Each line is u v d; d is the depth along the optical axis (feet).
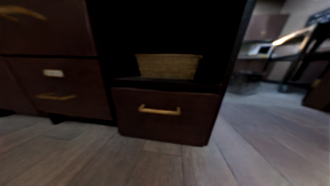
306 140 1.186
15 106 1.149
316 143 1.140
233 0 0.664
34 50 0.788
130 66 1.197
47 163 0.782
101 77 0.798
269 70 8.188
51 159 0.817
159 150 0.952
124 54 1.036
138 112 0.902
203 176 0.730
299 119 1.749
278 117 1.799
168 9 0.876
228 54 0.667
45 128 1.221
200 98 0.747
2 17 0.657
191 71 0.971
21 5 0.657
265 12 8.054
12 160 0.796
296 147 1.063
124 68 1.061
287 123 1.588
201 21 1.061
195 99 0.757
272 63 7.947
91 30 0.659
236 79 3.568
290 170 0.802
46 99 1.013
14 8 0.561
